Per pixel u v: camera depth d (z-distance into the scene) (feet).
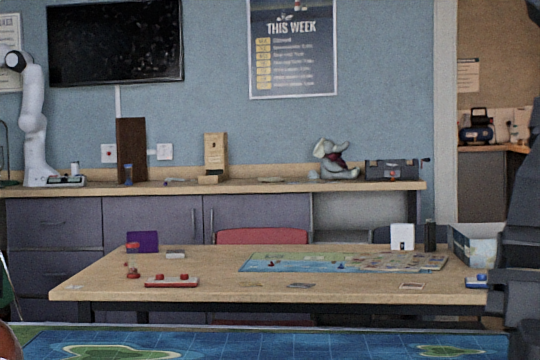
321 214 14.985
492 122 24.989
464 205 24.413
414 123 14.589
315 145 14.024
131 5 15.203
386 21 14.544
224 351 3.909
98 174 15.755
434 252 9.539
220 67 15.194
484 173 24.230
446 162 14.479
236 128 15.227
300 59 14.844
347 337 4.056
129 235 10.219
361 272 8.481
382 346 3.904
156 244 10.225
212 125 15.312
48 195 14.180
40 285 14.437
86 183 14.716
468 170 24.311
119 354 3.921
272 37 14.911
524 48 25.508
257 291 7.754
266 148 15.146
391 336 4.045
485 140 25.065
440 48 14.346
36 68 14.952
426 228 9.418
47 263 14.377
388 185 13.022
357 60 14.695
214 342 4.071
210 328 4.379
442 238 10.827
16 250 14.542
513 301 2.099
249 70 15.044
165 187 13.757
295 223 13.448
